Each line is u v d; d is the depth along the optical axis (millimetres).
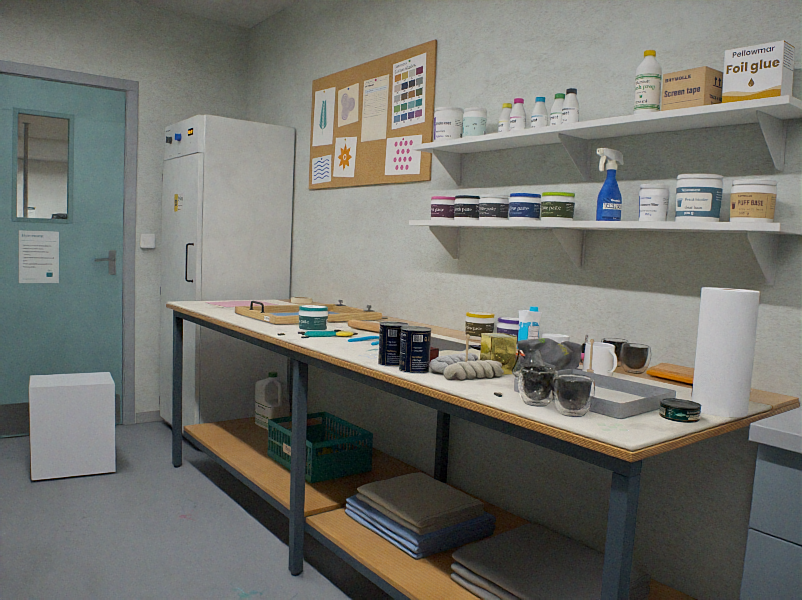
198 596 2147
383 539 2166
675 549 1937
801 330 1646
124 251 3928
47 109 3589
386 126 3041
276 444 2876
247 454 2951
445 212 2550
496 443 2535
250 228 3645
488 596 1785
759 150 1720
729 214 1792
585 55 2163
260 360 3764
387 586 1925
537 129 2095
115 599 2094
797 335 1654
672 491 1944
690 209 1722
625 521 1225
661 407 1395
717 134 1812
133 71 3848
